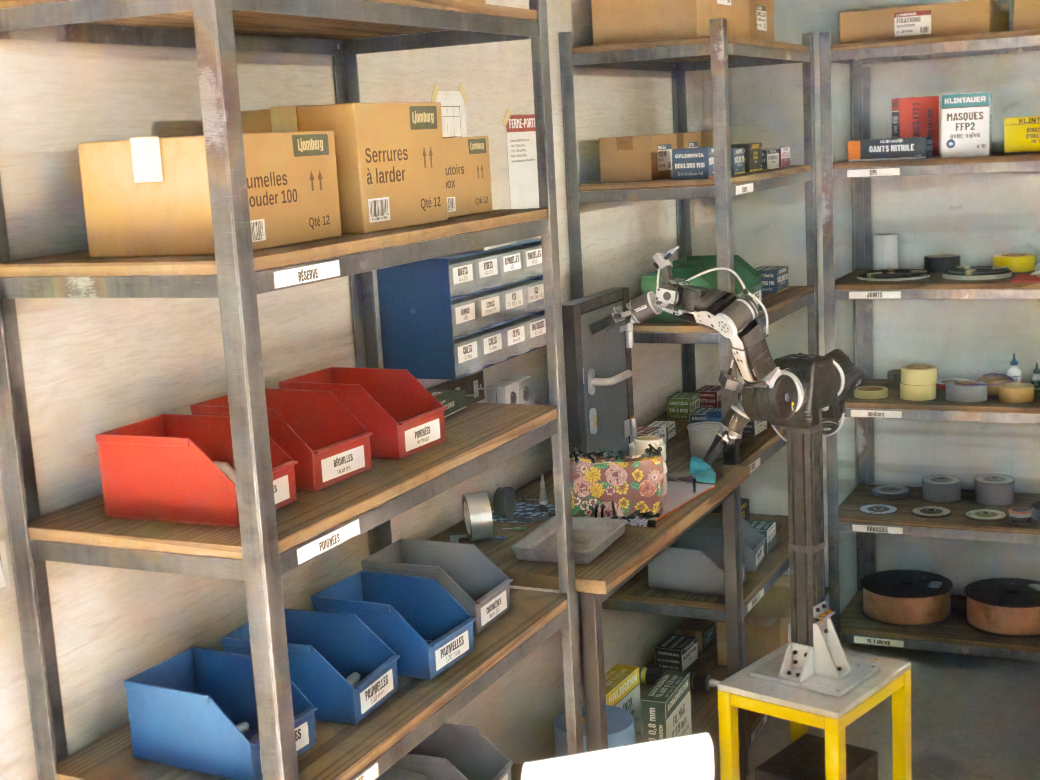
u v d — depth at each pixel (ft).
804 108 14.558
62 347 7.098
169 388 7.841
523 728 12.104
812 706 10.584
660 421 13.836
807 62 14.462
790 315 16.603
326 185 7.021
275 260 6.206
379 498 7.045
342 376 8.415
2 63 6.698
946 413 14.579
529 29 8.445
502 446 8.263
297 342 8.938
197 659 7.446
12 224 6.780
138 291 6.209
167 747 6.975
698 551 12.930
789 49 13.672
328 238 7.059
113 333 7.427
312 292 9.073
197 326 8.046
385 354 9.850
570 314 11.271
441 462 7.632
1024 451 15.740
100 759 7.113
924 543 16.406
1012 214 15.349
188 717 6.866
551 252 8.783
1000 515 14.890
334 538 6.678
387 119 7.438
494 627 8.711
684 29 12.132
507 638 8.507
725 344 12.225
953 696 14.475
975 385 14.680
